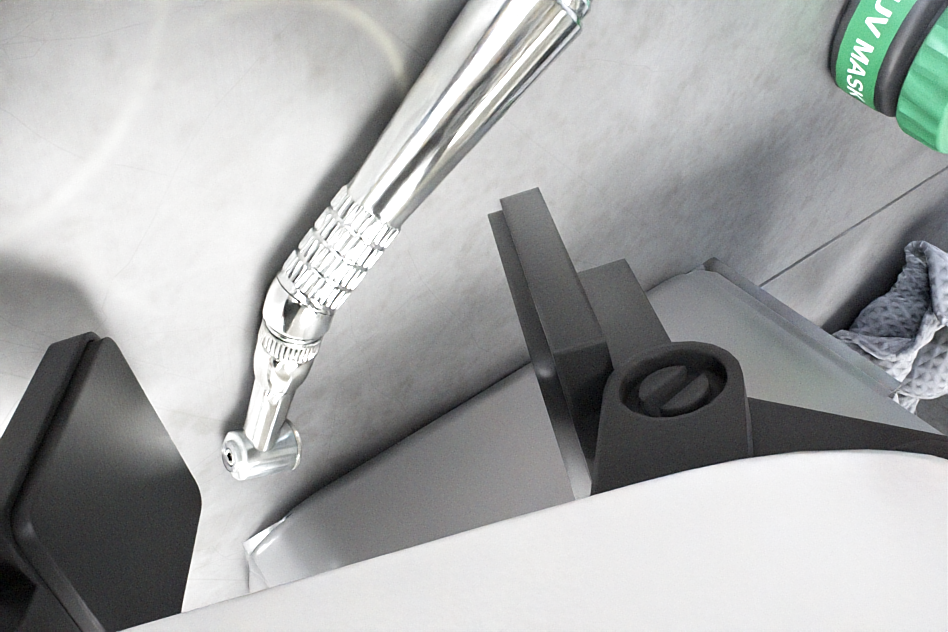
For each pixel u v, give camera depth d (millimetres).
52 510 97
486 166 168
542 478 197
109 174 119
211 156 127
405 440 205
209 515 179
